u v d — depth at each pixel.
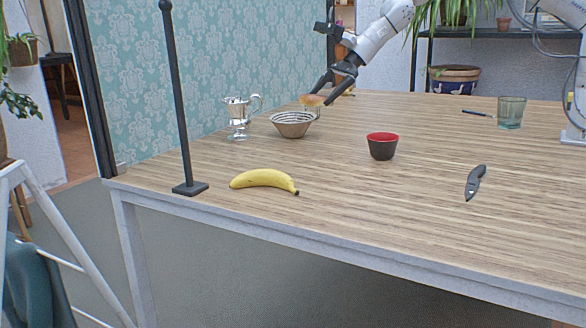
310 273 1.966
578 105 1.165
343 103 1.765
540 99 2.387
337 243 0.779
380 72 2.804
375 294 1.809
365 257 0.771
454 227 0.789
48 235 2.387
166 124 1.247
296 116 1.400
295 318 1.690
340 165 1.106
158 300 1.824
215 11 1.352
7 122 2.718
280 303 1.777
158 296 1.849
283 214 0.862
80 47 0.959
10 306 0.928
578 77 1.158
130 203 1.119
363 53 1.167
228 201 0.928
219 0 1.360
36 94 2.844
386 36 1.178
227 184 1.016
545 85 2.353
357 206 0.884
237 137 1.346
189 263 2.077
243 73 1.520
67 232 0.666
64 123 4.762
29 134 2.844
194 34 1.289
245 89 1.543
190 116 1.326
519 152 1.148
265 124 1.504
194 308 1.767
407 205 0.880
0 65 1.913
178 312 1.748
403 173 1.040
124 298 1.844
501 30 2.067
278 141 1.315
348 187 0.974
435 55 2.597
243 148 1.264
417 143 1.249
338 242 0.777
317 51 1.961
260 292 1.850
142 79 1.151
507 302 0.665
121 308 0.780
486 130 1.344
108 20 1.039
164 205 1.009
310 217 0.846
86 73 0.979
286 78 1.768
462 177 1.004
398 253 0.722
